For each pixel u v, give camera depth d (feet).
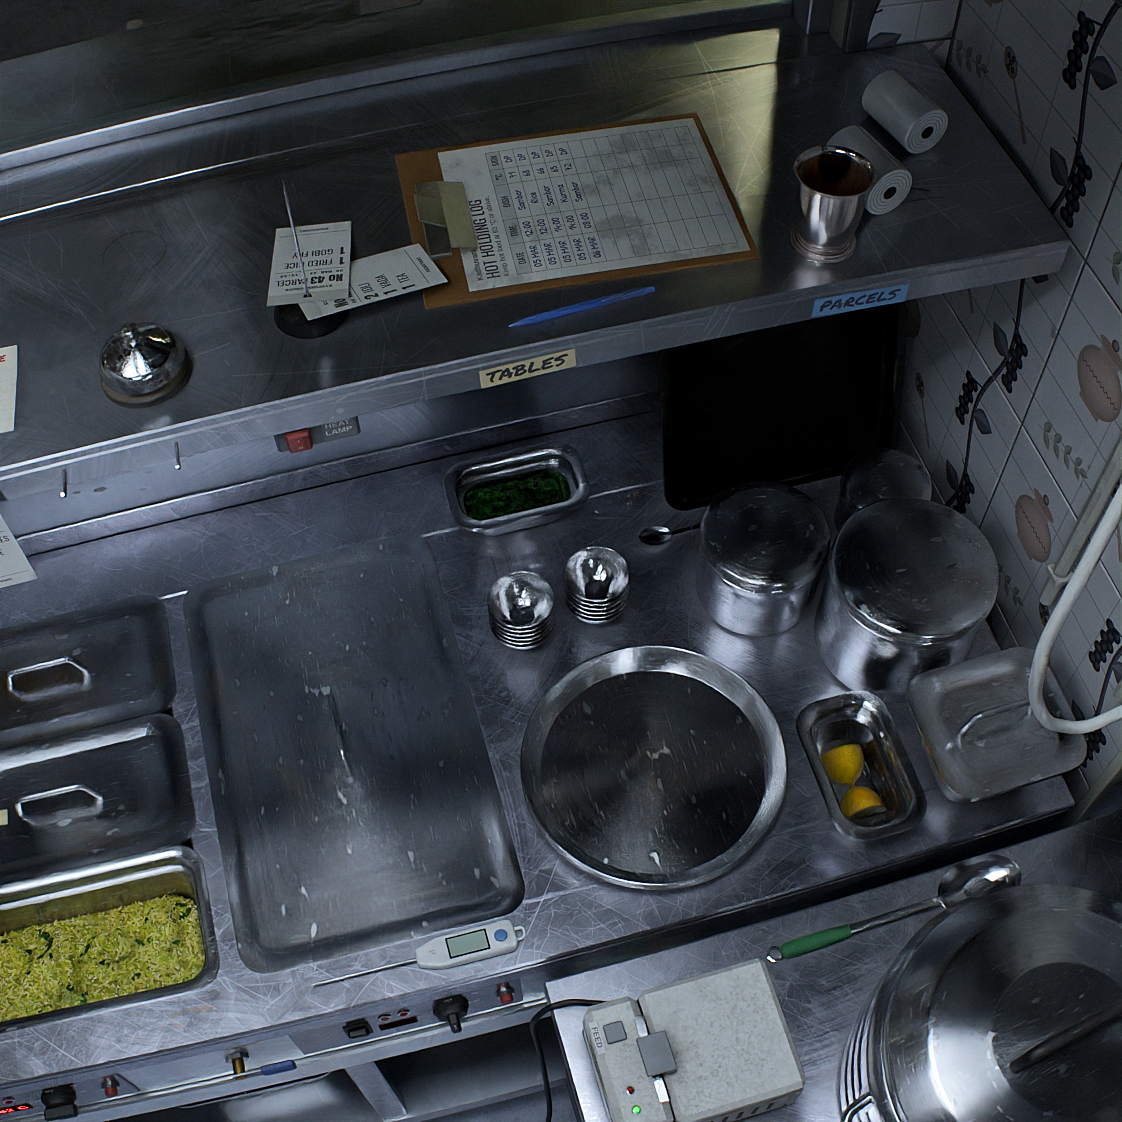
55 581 5.575
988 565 4.882
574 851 4.785
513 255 4.124
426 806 5.006
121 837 4.937
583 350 4.016
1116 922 3.964
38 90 4.734
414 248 4.142
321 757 5.122
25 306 4.095
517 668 5.307
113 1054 4.487
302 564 5.589
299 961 4.671
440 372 3.928
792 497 5.220
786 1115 4.377
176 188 4.375
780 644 5.341
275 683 5.301
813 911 4.773
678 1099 4.091
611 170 4.337
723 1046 4.180
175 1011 4.575
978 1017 3.801
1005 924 3.972
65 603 5.513
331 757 5.122
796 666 5.286
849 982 4.625
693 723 5.098
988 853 4.875
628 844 4.839
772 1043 4.180
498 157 4.384
